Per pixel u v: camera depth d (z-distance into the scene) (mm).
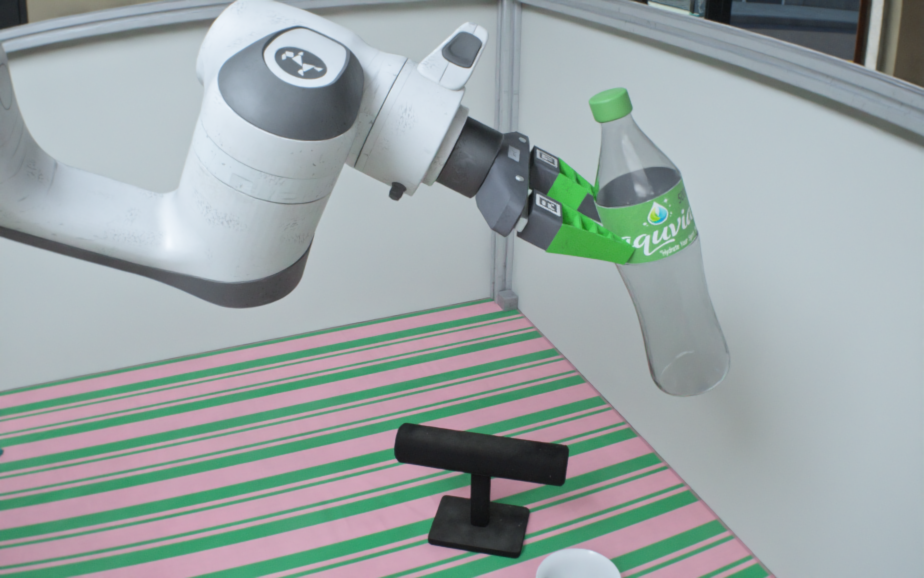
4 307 1066
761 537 841
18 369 1117
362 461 1012
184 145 1079
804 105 675
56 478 950
